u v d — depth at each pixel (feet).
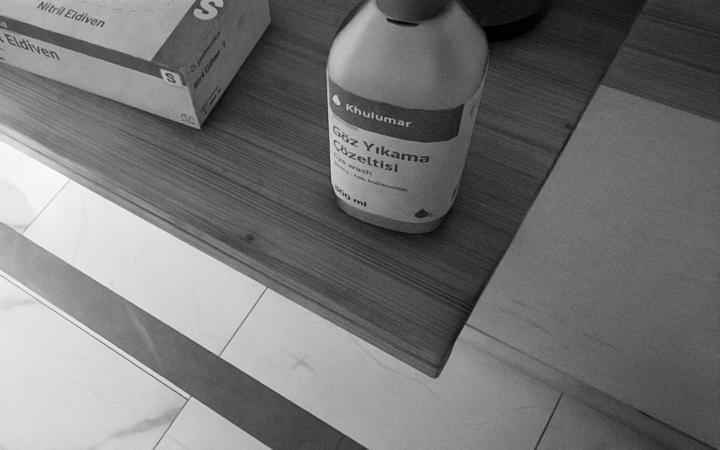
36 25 1.699
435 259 1.436
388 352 1.473
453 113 1.119
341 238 1.497
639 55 2.087
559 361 3.967
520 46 1.686
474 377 4.363
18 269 5.354
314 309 1.535
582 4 1.722
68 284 5.210
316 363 4.579
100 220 5.464
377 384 4.441
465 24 1.070
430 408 4.310
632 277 2.998
